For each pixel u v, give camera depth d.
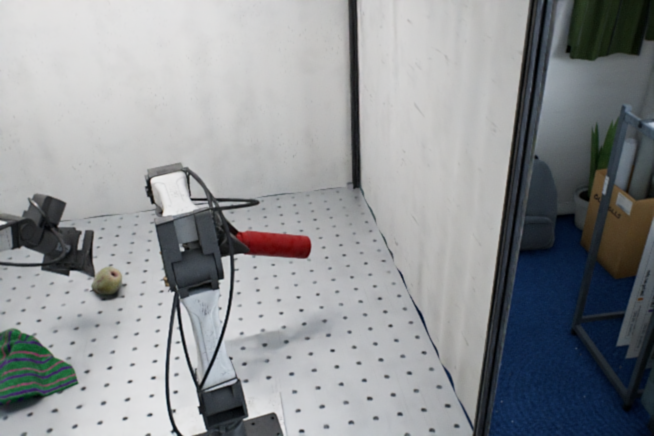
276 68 1.776
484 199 0.970
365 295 1.526
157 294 1.564
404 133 1.392
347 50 1.782
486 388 1.009
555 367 2.312
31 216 1.269
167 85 1.745
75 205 1.881
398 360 1.328
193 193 1.941
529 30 0.709
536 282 2.763
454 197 1.101
